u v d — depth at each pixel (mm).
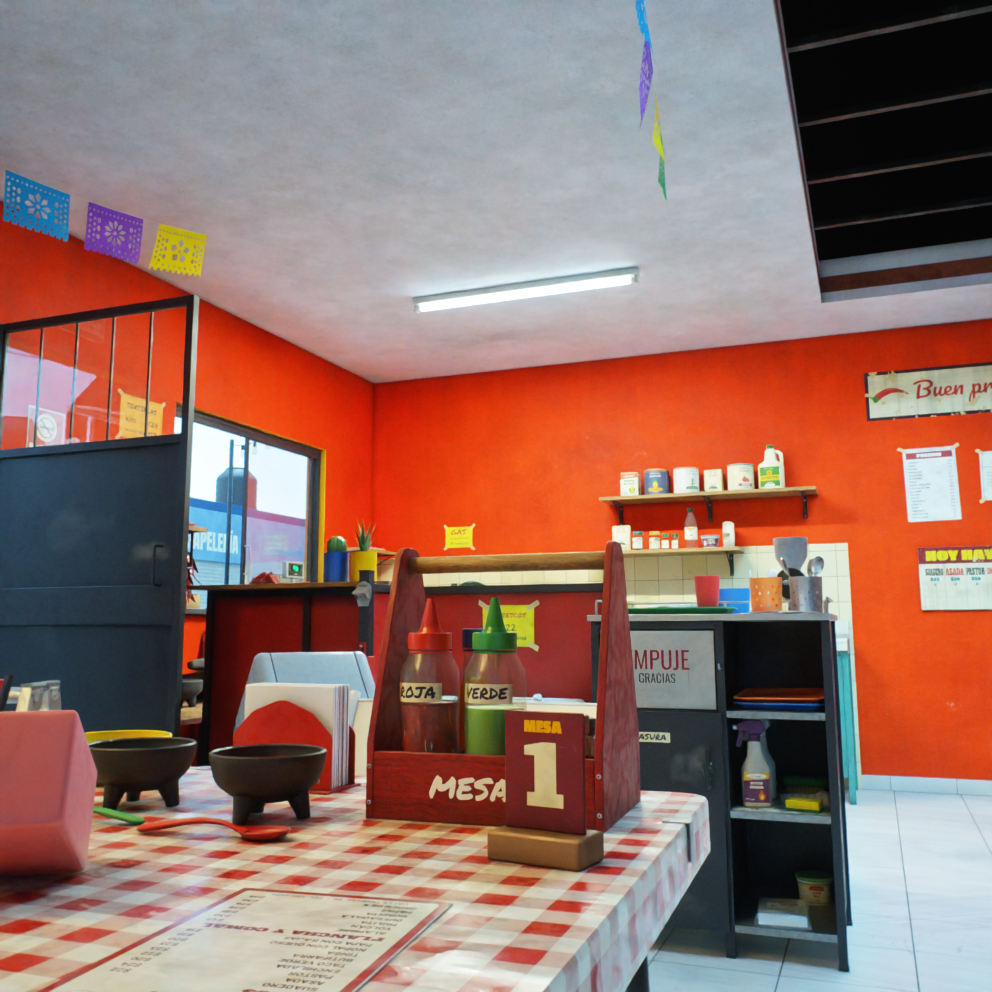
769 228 4390
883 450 5788
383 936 556
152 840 821
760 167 3809
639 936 669
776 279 5031
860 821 4649
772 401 6065
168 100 3313
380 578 6880
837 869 2654
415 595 1033
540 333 5934
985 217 4877
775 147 3651
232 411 5500
